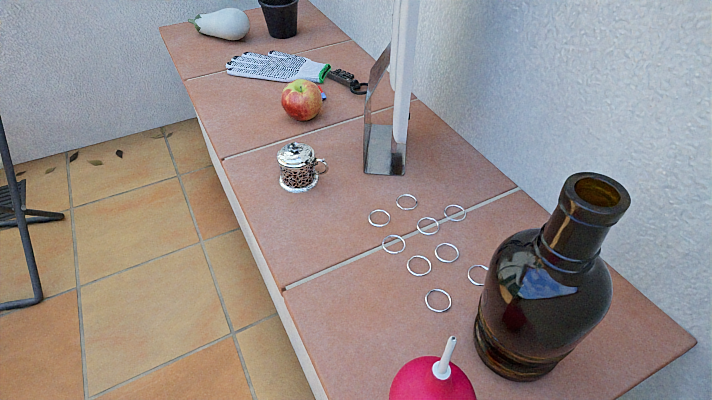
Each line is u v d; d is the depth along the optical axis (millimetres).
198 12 1457
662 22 457
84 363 1011
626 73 509
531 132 673
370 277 610
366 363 524
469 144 818
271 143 828
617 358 528
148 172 1468
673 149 491
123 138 1600
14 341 1050
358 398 495
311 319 565
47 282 1165
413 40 559
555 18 568
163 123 1649
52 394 963
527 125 675
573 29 550
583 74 559
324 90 955
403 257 634
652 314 569
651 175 524
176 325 1072
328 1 1190
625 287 597
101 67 1428
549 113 629
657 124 497
